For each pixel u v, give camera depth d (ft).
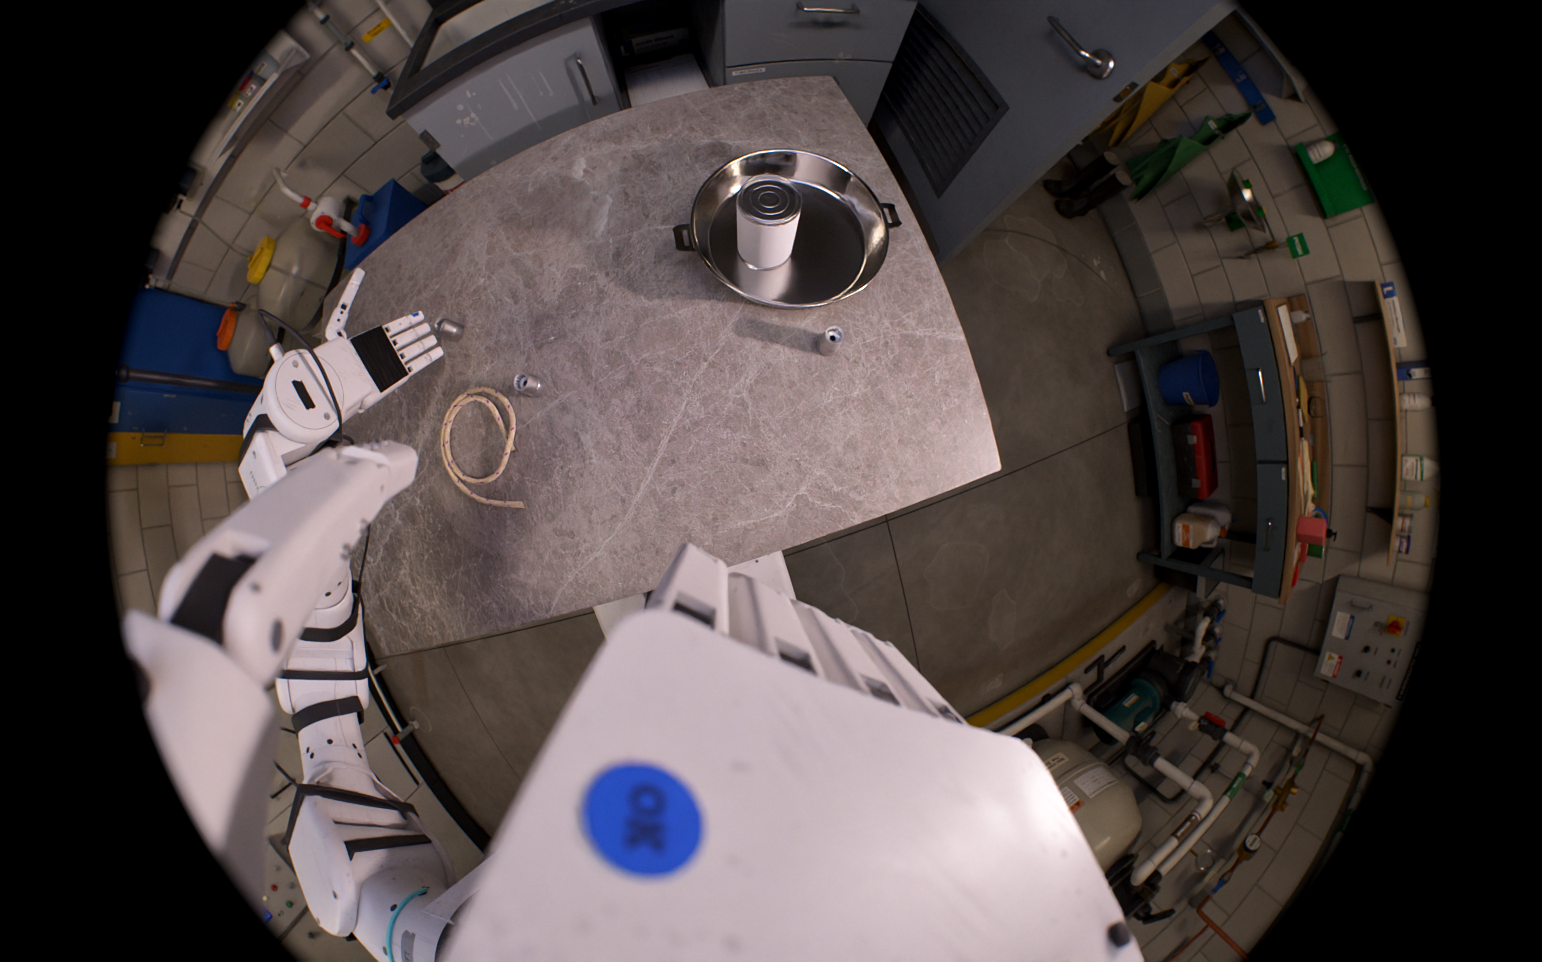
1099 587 4.513
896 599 4.201
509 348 1.465
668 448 1.558
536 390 1.427
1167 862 1.247
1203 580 3.454
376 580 1.448
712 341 1.545
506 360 1.468
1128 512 4.492
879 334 1.598
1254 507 2.833
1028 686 4.384
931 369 1.626
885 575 4.170
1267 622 2.469
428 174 1.890
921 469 1.649
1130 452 4.433
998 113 1.641
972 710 4.427
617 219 1.466
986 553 4.268
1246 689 2.682
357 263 1.928
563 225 1.442
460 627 1.516
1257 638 2.644
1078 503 4.368
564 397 1.506
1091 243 4.188
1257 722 2.105
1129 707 3.537
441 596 1.498
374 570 1.443
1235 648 3.124
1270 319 1.445
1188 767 2.639
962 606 4.285
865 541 4.126
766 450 1.590
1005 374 4.156
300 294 1.541
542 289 1.460
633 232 1.479
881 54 1.656
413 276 1.363
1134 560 4.574
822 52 1.628
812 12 1.243
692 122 1.449
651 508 1.567
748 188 1.160
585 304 1.486
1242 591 3.092
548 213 1.428
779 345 1.568
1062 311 4.189
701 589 0.223
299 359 0.421
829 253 1.544
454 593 1.505
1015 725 3.875
